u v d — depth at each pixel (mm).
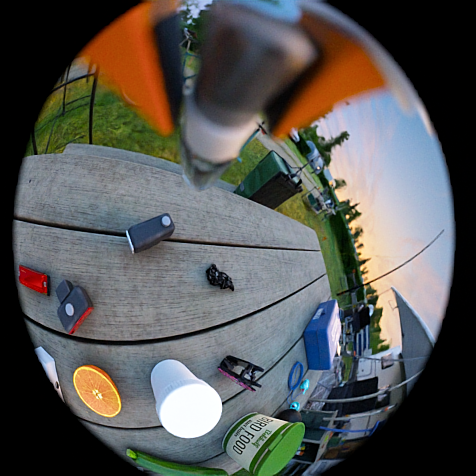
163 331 160
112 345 104
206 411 79
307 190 5416
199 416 72
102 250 137
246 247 366
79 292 81
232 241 315
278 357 277
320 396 1433
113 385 63
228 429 127
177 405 68
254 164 2395
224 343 213
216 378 174
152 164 558
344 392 711
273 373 248
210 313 220
